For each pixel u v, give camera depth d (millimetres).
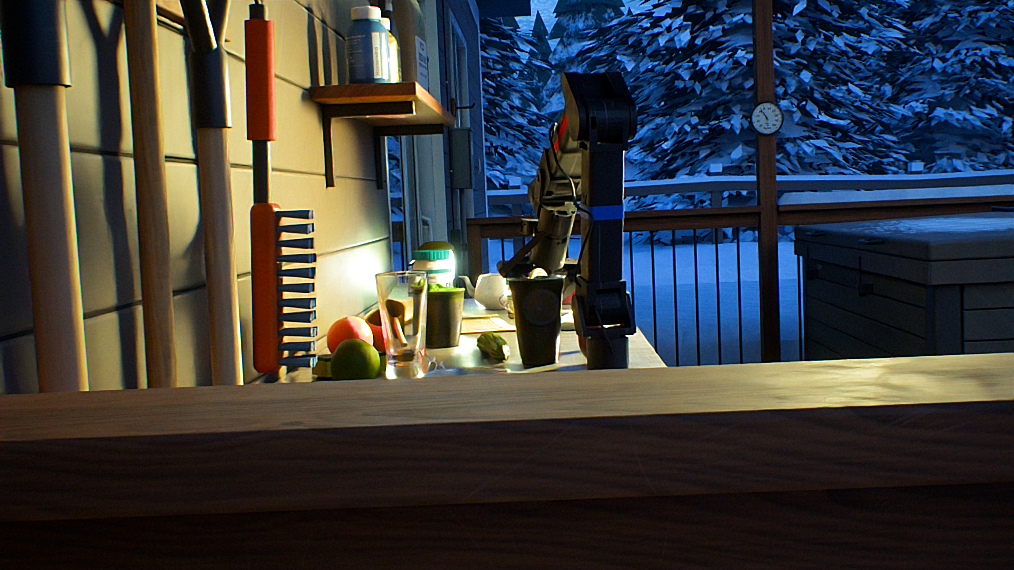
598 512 524
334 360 1592
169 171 1292
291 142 1935
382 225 2996
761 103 5899
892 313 4365
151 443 475
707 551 525
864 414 470
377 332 1999
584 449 472
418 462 473
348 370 1579
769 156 5944
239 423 494
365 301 2660
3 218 891
